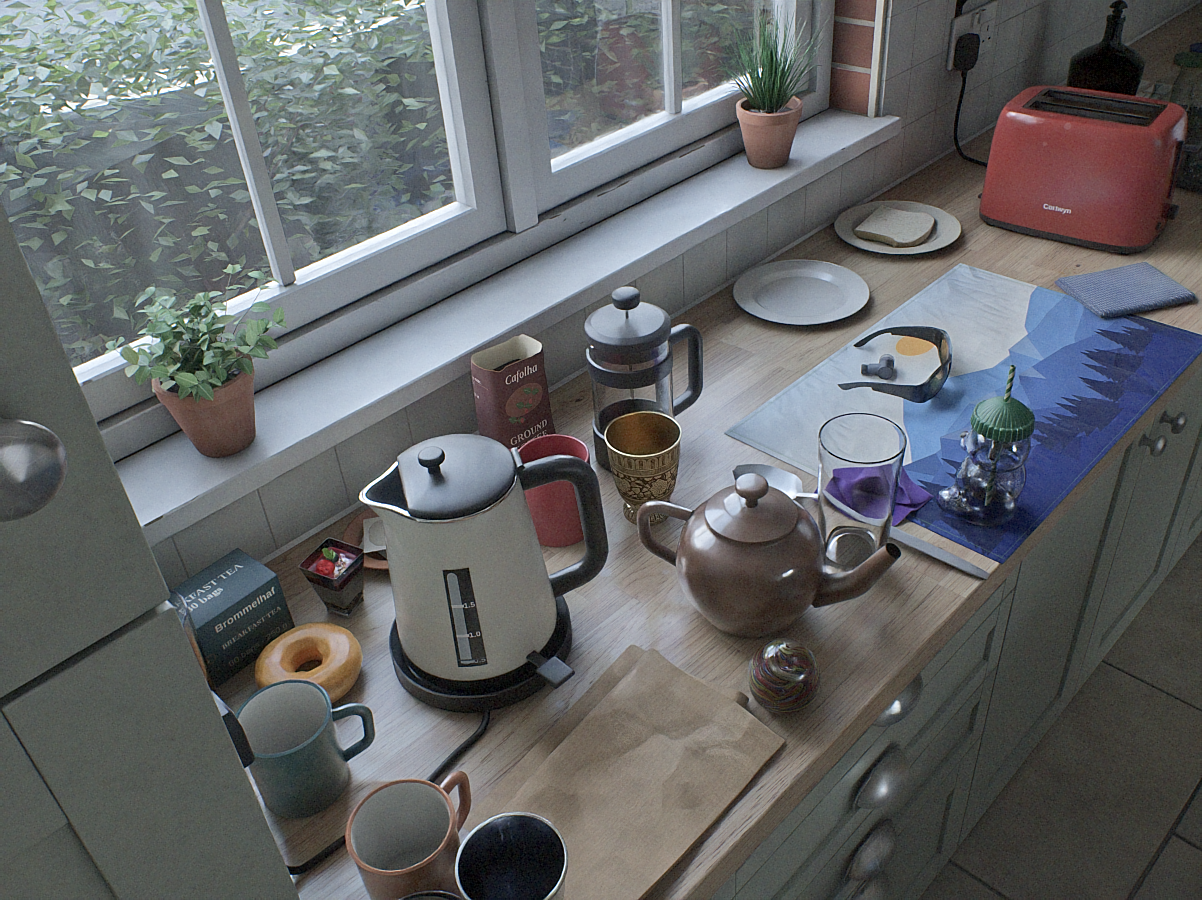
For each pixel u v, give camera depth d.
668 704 0.958
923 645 1.024
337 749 0.910
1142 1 2.389
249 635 1.050
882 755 1.225
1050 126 1.588
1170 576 2.325
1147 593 2.034
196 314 1.048
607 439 1.159
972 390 1.359
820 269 1.626
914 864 1.541
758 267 1.642
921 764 1.332
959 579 1.091
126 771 0.442
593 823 0.877
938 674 1.236
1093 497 1.478
